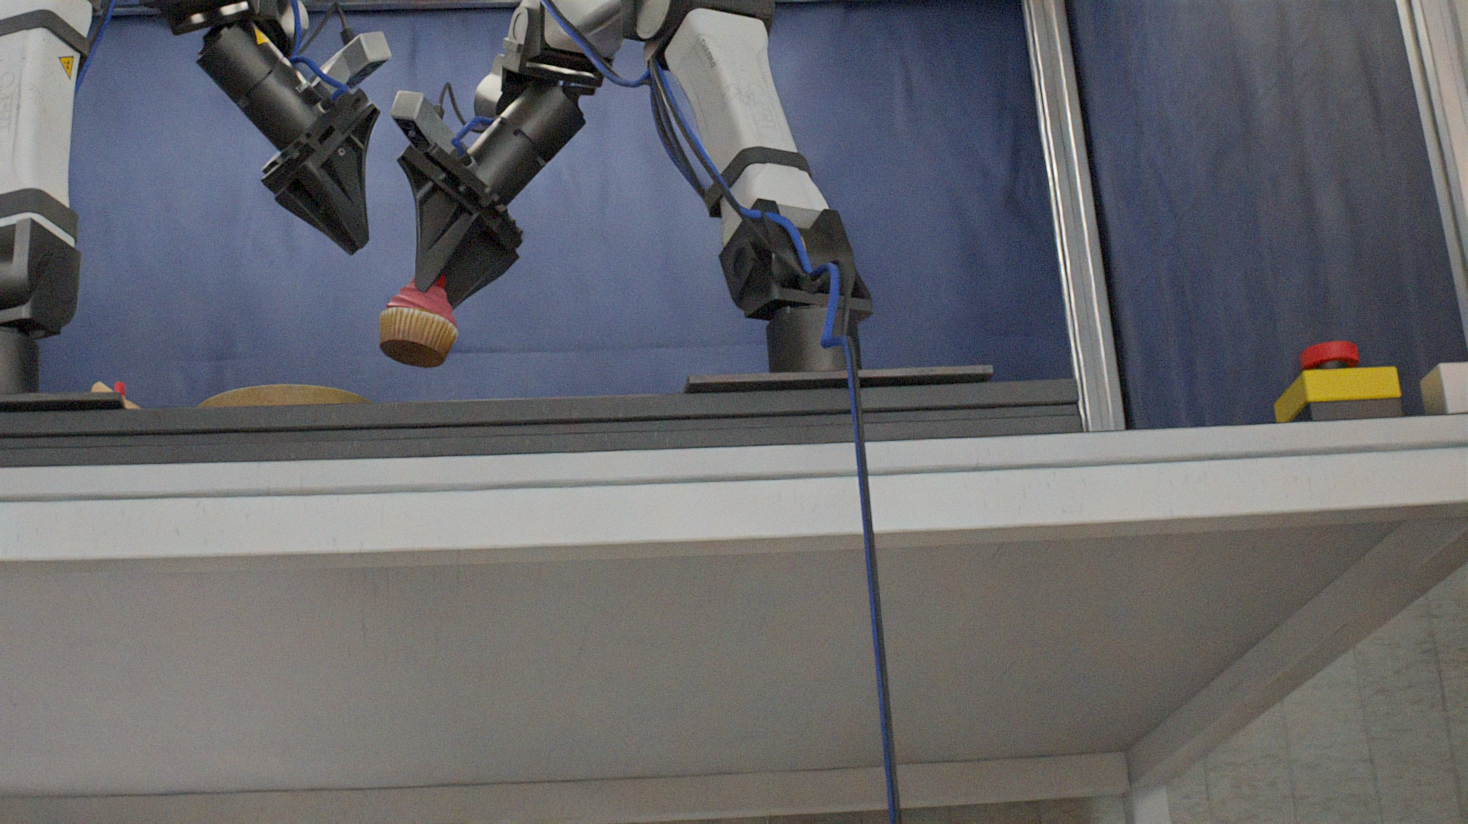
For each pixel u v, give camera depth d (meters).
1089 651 2.090
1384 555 1.822
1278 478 1.610
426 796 2.444
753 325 2.741
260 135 2.800
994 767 2.494
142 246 2.730
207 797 2.428
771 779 2.474
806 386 1.615
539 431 1.600
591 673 2.045
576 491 1.575
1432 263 1.857
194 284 2.719
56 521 1.543
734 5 1.902
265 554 1.545
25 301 1.660
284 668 1.975
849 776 2.481
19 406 1.568
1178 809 2.693
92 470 1.549
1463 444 1.626
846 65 2.889
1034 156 2.856
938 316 2.759
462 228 2.101
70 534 1.540
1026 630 2.005
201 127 2.800
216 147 2.793
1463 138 1.717
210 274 2.727
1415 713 2.771
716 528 1.571
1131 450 1.601
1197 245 2.435
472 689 2.074
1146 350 2.608
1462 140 1.716
